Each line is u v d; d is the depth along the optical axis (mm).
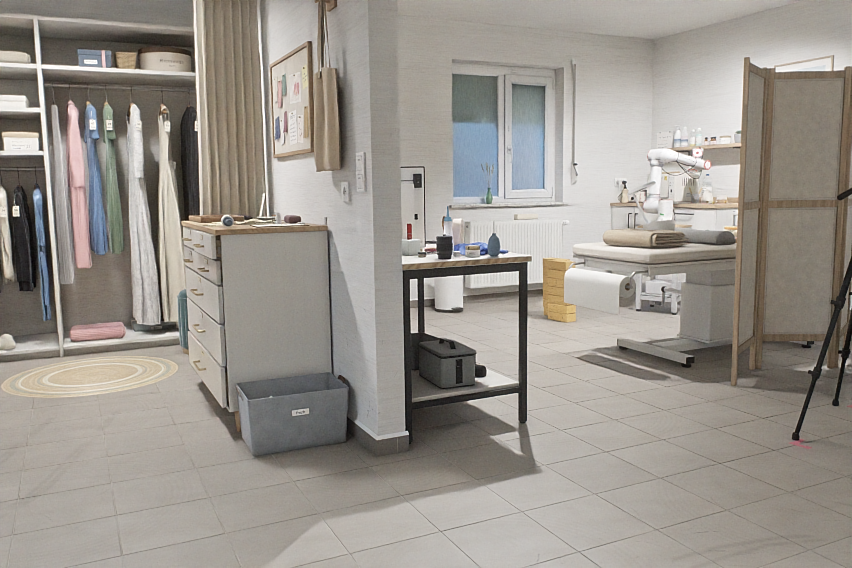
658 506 2428
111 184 4848
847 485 2573
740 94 6452
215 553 2157
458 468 2780
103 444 3101
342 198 3062
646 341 4970
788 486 2573
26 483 2698
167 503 2508
